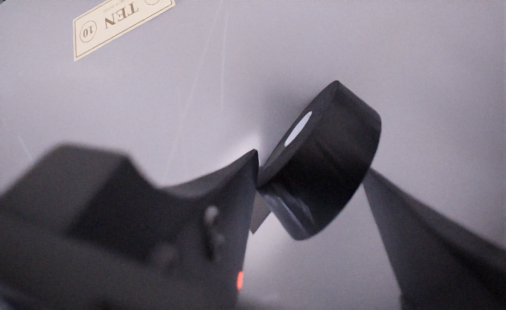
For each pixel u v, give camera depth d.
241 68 0.196
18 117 0.248
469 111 0.141
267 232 0.146
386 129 0.149
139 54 0.235
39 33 0.297
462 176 0.130
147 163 0.186
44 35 0.292
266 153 0.164
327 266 0.132
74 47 0.266
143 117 0.204
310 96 0.171
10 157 0.230
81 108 0.228
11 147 0.234
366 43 0.174
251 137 0.171
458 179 0.130
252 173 0.106
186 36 0.226
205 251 0.058
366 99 0.159
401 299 0.067
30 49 0.289
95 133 0.212
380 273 0.124
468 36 0.157
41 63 0.273
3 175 0.223
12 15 0.333
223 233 0.070
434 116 0.145
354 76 0.168
